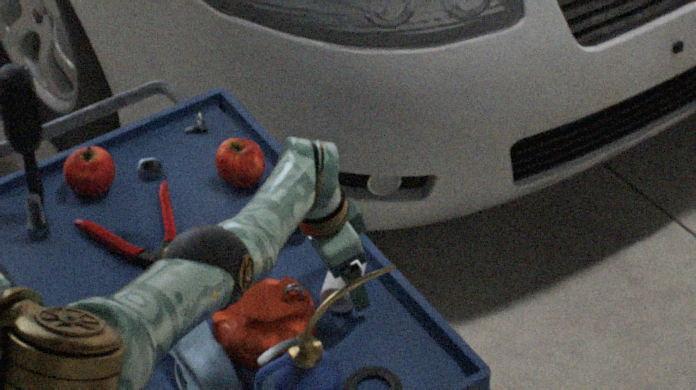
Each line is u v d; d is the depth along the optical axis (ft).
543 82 9.528
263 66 9.355
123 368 4.901
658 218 11.219
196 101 8.028
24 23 11.576
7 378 4.753
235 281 5.693
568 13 9.446
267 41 9.255
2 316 4.805
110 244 7.386
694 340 10.431
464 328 10.558
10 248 7.446
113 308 5.001
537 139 9.939
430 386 6.804
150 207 7.611
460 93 9.373
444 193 9.900
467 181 9.853
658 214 11.246
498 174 9.899
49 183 7.746
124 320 4.978
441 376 6.840
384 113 9.389
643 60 9.832
